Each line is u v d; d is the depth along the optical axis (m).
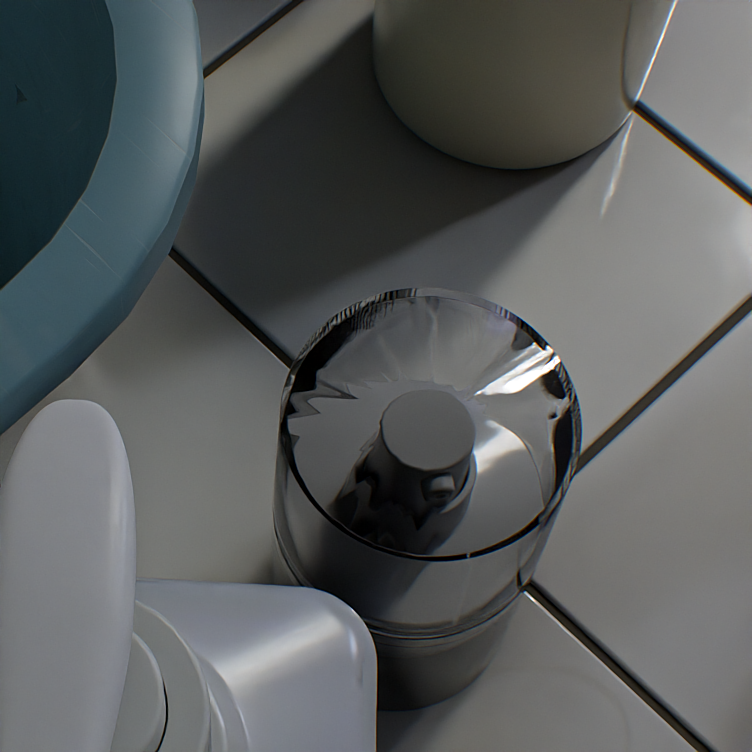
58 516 0.217
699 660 0.452
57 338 0.360
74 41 0.417
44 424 0.225
